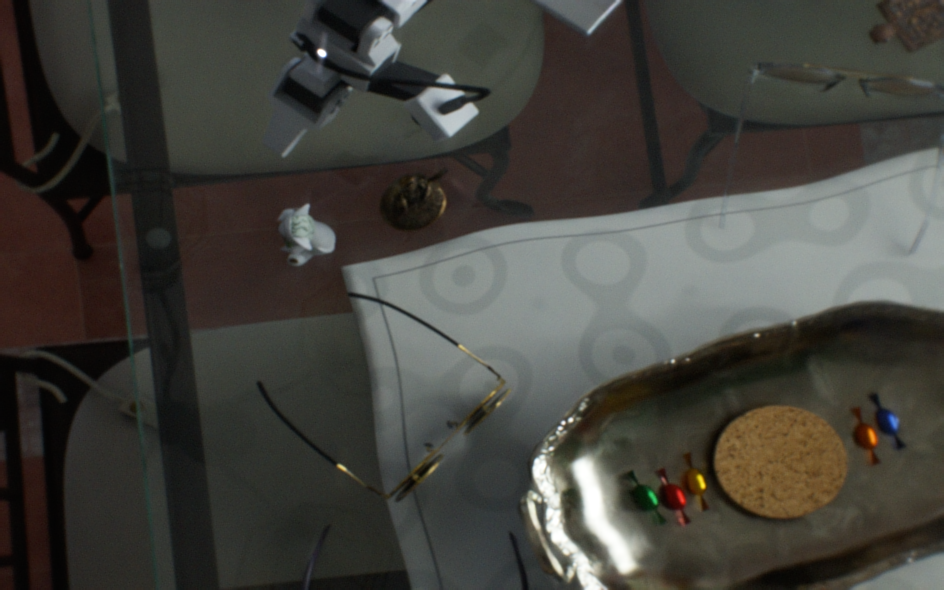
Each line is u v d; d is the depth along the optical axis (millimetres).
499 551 1466
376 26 1246
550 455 1410
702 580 1429
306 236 1425
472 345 1487
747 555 1437
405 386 1483
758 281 1493
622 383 1415
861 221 1498
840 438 1449
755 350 1439
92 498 1714
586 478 1439
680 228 1498
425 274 1494
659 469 1446
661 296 1491
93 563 1707
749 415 1430
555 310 1490
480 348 1487
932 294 1491
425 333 1488
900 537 1425
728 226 1498
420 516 1469
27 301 2249
